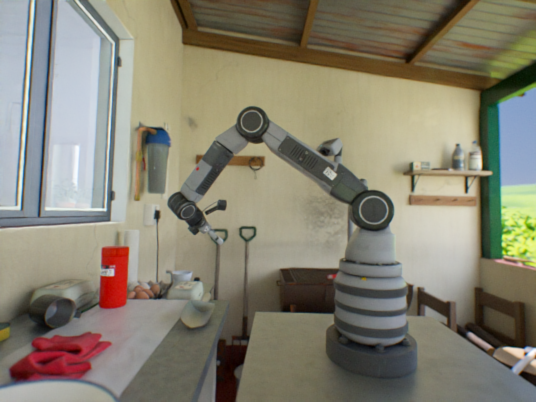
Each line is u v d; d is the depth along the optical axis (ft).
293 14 6.977
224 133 2.518
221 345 7.068
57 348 1.954
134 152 5.088
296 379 1.981
